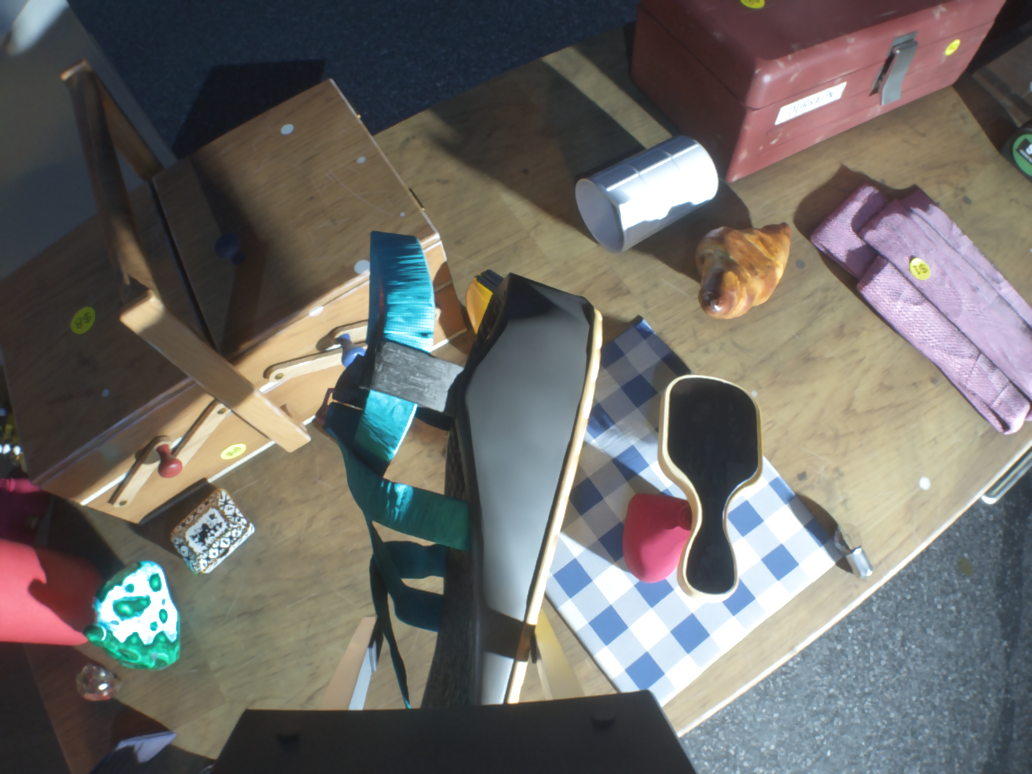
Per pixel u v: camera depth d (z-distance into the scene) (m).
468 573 0.284
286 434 0.490
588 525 0.513
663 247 0.597
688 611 0.488
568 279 0.588
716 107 0.559
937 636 1.150
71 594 0.451
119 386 0.405
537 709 0.177
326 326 0.449
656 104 0.648
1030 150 0.592
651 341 0.564
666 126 0.647
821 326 0.566
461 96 0.670
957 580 1.186
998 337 0.532
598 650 0.480
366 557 0.510
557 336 0.285
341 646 0.486
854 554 0.481
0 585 0.373
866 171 0.625
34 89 0.661
